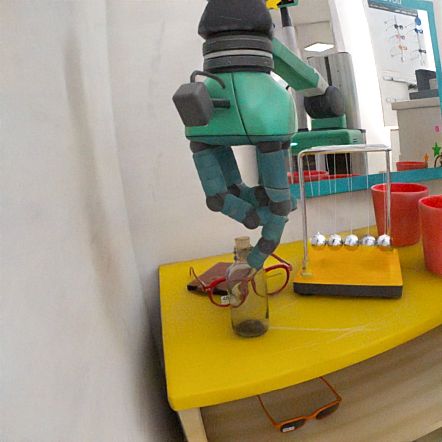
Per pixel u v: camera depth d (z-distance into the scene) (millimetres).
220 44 225
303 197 366
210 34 231
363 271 381
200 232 566
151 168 528
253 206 278
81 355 162
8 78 109
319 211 605
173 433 491
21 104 126
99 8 375
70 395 127
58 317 142
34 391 94
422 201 395
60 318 145
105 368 204
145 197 536
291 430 420
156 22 477
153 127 515
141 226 544
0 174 103
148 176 530
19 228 117
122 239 425
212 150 268
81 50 263
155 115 512
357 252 446
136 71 490
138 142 515
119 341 275
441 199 404
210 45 231
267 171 246
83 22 269
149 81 498
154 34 481
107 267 293
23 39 123
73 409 124
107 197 355
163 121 516
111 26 463
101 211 308
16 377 85
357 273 378
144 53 486
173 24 484
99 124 352
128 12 463
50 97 171
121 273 368
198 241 569
